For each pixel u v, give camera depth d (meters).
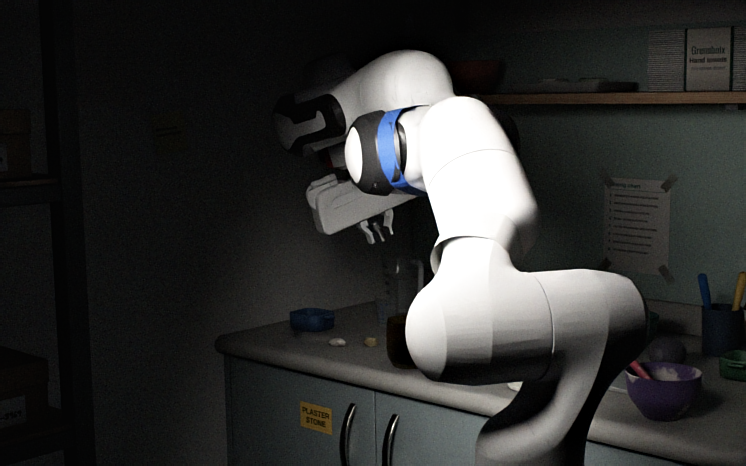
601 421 1.620
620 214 2.241
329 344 2.130
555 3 2.303
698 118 2.105
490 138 1.202
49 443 1.574
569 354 1.077
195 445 2.205
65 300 1.579
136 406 2.093
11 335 1.890
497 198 1.148
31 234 1.904
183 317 2.158
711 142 2.092
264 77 2.264
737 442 1.509
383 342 2.138
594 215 2.286
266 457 2.179
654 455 1.567
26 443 1.547
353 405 1.986
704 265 2.129
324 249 2.429
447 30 2.507
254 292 2.289
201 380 2.203
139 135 2.051
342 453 1.978
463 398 1.785
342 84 1.520
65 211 1.562
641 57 2.173
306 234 2.385
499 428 1.114
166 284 2.122
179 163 2.123
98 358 2.022
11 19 1.846
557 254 2.360
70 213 1.568
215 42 2.164
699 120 2.104
